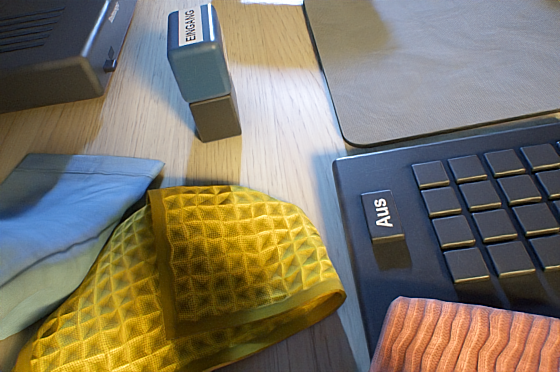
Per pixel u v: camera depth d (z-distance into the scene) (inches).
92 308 8.80
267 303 8.92
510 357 6.56
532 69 12.53
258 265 9.39
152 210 9.44
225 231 9.51
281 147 12.20
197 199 9.80
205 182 11.75
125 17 17.41
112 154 13.07
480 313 7.01
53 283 8.79
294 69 14.53
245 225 9.70
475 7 15.05
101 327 8.50
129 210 11.50
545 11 14.29
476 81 12.55
